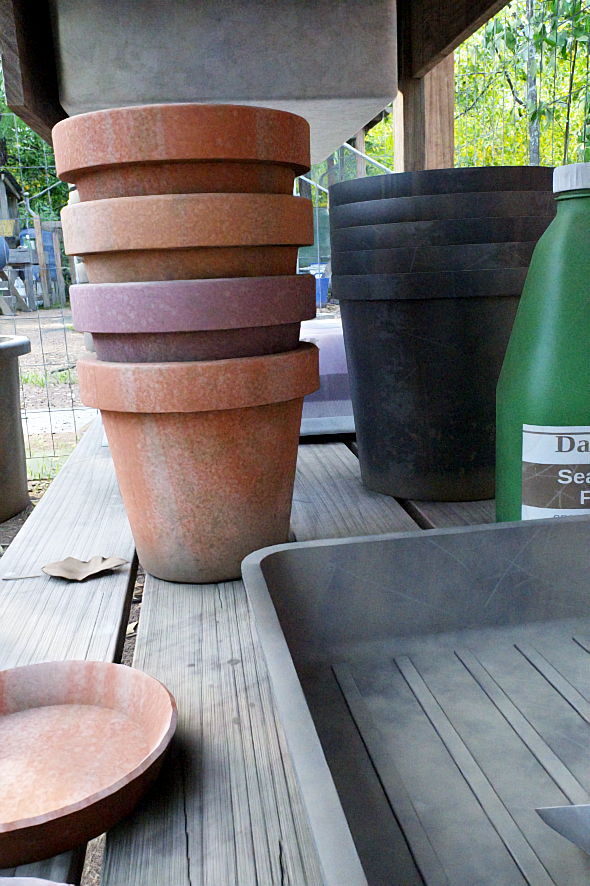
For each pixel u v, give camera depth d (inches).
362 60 33.25
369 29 33.04
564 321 19.32
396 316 25.37
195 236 17.65
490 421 25.87
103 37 31.87
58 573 21.33
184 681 15.74
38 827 10.68
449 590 16.46
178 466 19.37
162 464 19.45
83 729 13.88
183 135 17.19
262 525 20.56
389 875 10.32
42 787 12.37
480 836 10.93
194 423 18.95
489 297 24.63
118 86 32.29
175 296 17.88
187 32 32.21
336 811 8.19
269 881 10.52
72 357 166.93
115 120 17.27
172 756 13.32
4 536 51.02
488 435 26.00
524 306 20.71
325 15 32.73
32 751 13.32
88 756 13.10
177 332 18.45
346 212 25.79
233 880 10.57
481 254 24.08
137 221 17.63
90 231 18.25
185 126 17.16
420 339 25.21
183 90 32.62
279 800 12.09
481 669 15.22
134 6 31.79
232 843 11.24
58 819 10.78
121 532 25.11
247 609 18.94
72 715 14.35
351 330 27.18
